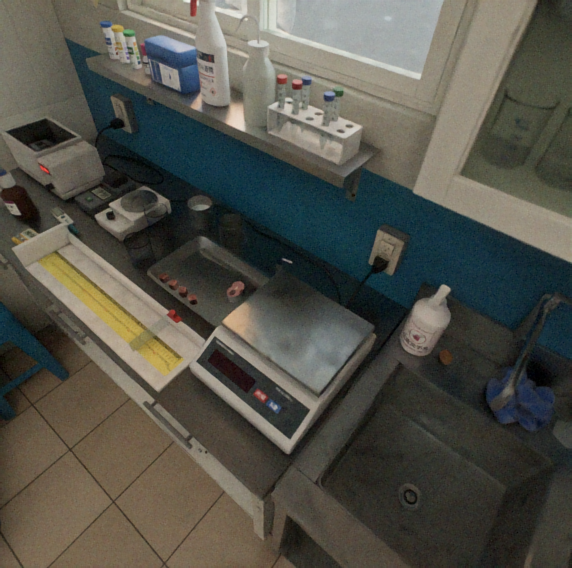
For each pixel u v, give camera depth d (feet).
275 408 2.606
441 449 3.337
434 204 2.754
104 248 3.857
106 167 4.824
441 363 3.140
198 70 2.992
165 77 3.236
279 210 3.905
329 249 3.760
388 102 2.605
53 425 5.398
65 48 4.670
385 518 2.969
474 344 3.201
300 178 3.458
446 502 3.063
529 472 2.862
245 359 2.787
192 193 4.537
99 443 5.262
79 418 5.477
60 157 4.112
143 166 4.875
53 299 3.401
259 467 2.547
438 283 3.140
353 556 2.247
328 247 3.752
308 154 2.665
